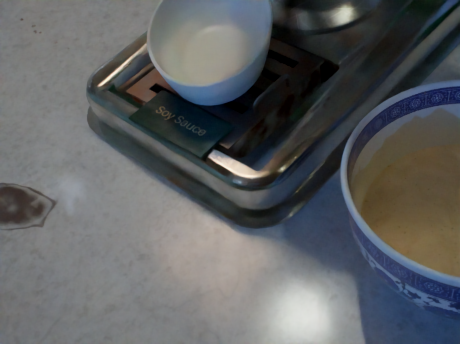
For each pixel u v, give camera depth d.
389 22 0.590
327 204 0.522
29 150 0.629
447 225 0.439
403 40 0.570
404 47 0.566
